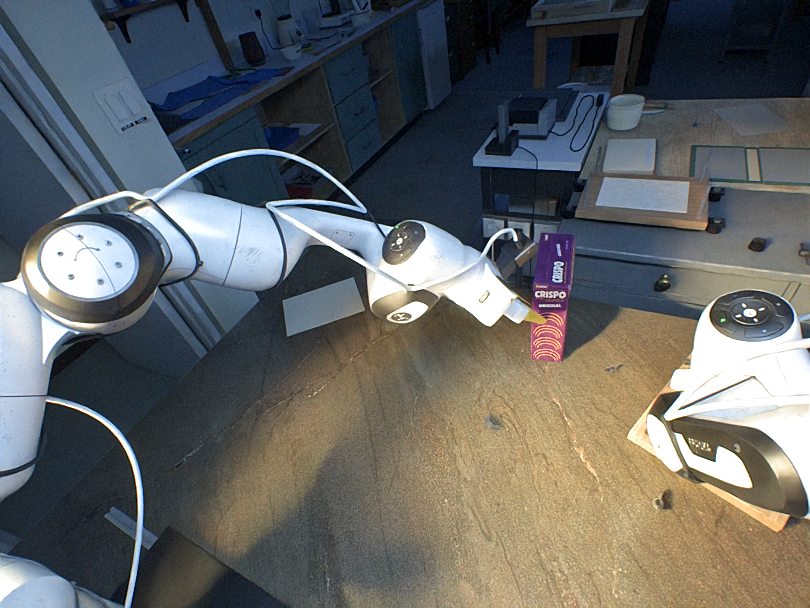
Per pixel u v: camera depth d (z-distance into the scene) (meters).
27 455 0.397
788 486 0.276
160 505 0.798
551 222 1.527
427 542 0.669
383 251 0.592
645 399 0.777
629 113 1.441
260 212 0.533
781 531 0.596
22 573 0.351
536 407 0.805
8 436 0.378
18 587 0.336
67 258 0.363
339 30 3.003
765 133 1.308
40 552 0.773
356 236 0.667
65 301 0.367
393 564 0.655
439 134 3.672
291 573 0.672
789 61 3.465
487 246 0.620
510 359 0.898
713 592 0.562
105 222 0.391
